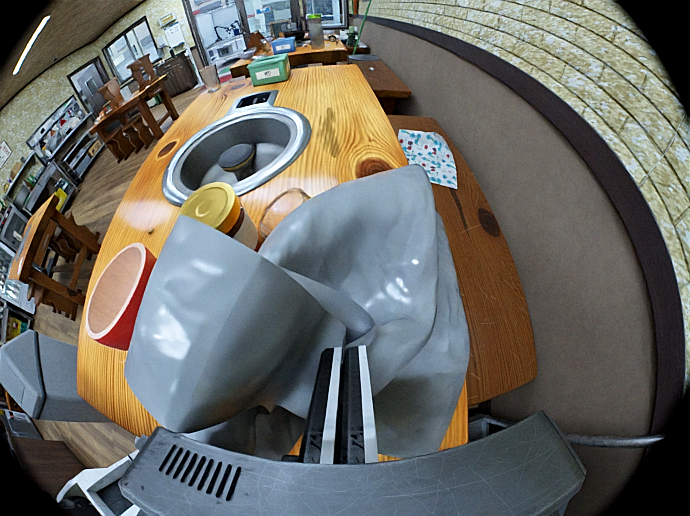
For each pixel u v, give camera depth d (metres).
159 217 0.345
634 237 0.130
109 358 0.214
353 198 0.138
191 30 2.024
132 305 0.077
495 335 0.458
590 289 0.269
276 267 0.051
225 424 0.064
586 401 0.188
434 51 0.761
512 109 0.451
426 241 0.152
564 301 0.358
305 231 0.115
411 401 0.182
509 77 0.385
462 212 0.646
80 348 0.213
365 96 0.511
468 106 0.685
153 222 0.341
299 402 0.098
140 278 0.084
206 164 0.527
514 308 0.483
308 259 0.119
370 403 0.054
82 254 1.039
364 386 0.062
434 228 0.155
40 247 0.555
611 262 0.205
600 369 0.183
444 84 0.803
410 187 0.162
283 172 0.367
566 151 0.299
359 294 0.154
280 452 0.109
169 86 2.754
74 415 0.317
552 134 0.329
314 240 0.119
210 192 0.213
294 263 0.112
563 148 0.306
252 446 0.073
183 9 1.544
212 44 3.110
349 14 2.292
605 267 0.224
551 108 0.286
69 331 0.868
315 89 0.554
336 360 0.080
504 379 0.396
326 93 0.532
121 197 1.537
